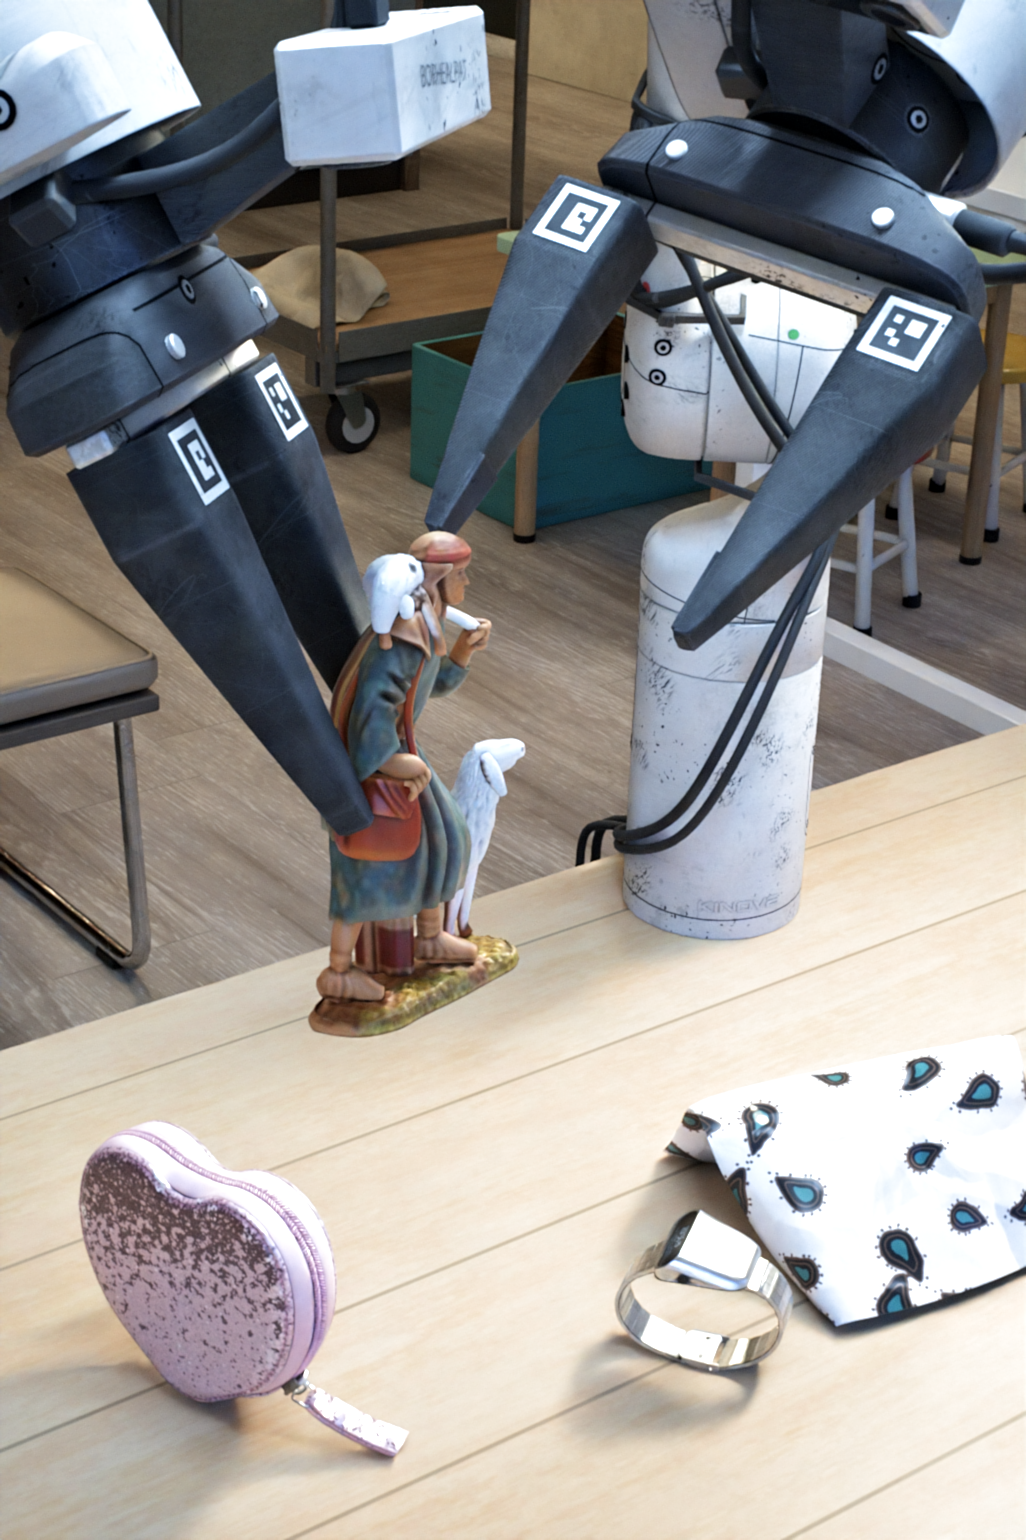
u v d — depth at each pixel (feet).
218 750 10.668
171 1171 3.132
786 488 2.128
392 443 14.297
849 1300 3.417
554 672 11.507
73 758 10.555
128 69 1.888
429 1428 3.214
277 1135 3.786
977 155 2.384
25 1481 3.104
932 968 4.291
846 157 2.217
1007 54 2.230
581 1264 3.528
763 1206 3.509
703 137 2.272
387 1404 3.252
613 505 13.396
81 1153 3.728
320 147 1.781
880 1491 3.136
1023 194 8.817
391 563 2.009
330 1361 3.325
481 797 2.183
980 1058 3.593
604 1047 4.034
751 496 4.046
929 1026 4.123
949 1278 3.472
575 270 2.278
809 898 4.497
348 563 2.141
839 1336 3.404
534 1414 3.244
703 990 4.202
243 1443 3.178
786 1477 3.154
